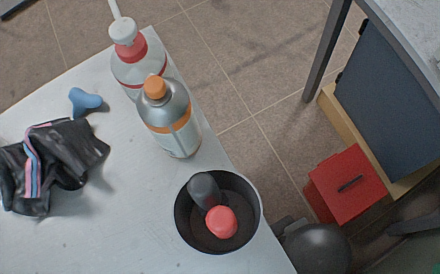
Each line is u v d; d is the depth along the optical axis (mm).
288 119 1420
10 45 1638
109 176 457
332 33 959
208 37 1560
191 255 420
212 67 1510
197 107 480
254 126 1419
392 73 892
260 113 1434
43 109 494
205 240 422
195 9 1614
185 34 1572
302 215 1299
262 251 417
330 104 1322
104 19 1633
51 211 445
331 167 1082
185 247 424
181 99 340
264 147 1390
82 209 444
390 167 1149
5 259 425
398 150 1049
